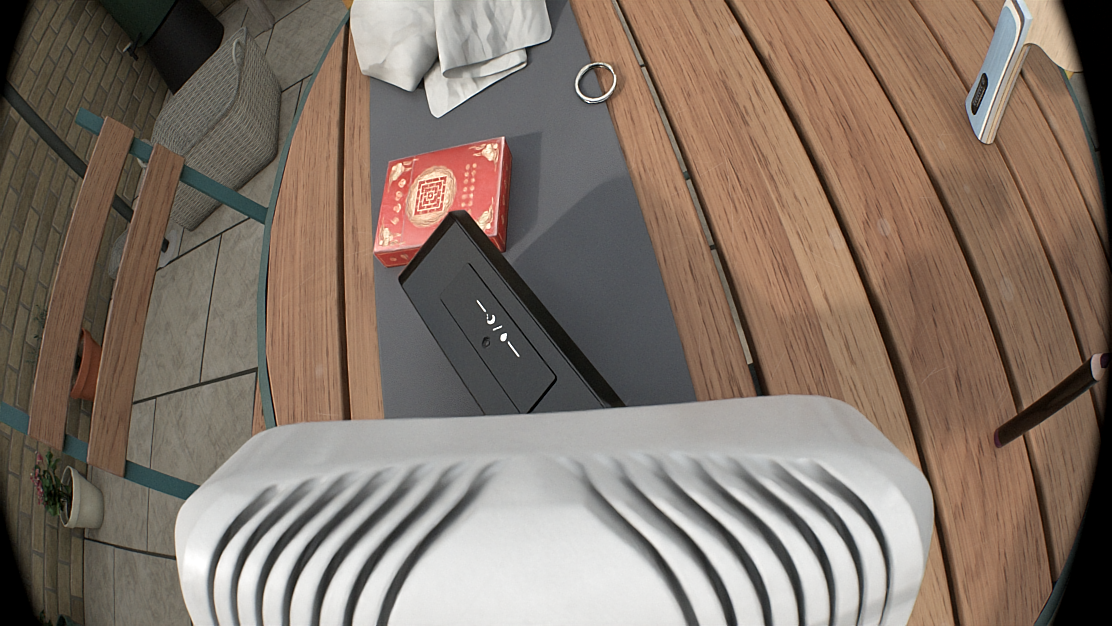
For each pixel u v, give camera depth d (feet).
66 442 1.438
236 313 4.664
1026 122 0.809
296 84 5.657
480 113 1.220
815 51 1.039
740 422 0.165
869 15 1.032
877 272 0.844
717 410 0.175
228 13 7.408
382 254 1.095
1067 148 0.743
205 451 4.232
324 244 1.241
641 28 1.189
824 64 1.021
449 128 1.232
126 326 1.783
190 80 5.084
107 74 5.784
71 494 4.145
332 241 1.235
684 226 0.989
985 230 0.785
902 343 0.788
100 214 1.739
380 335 1.090
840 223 0.932
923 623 0.616
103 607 4.037
